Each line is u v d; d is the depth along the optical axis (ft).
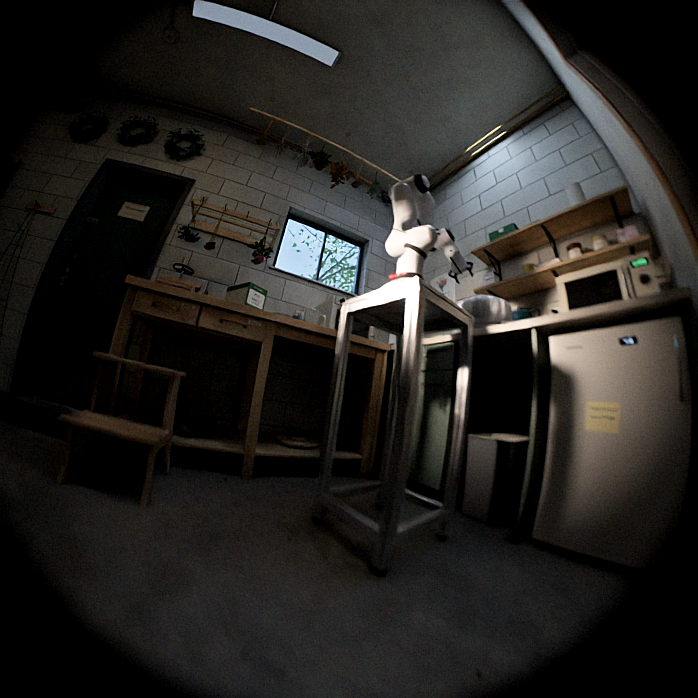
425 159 6.978
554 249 3.994
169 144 5.144
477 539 2.340
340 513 2.370
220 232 5.810
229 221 5.483
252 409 3.980
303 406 6.389
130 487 2.222
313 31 3.401
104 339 4.592
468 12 2.396
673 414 1.152
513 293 4.648
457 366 3.880
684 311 1.221
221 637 0.822
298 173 7.259
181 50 3.453
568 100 3.322
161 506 2.114
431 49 3.500
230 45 3.602
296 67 4.381
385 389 7.712
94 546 1.095
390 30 3.229
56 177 3.560
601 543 1.341
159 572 1.183
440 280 7.046
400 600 1.393
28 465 1.478
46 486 1.387
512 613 1.059
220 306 3.819
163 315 3.418
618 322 1.972
